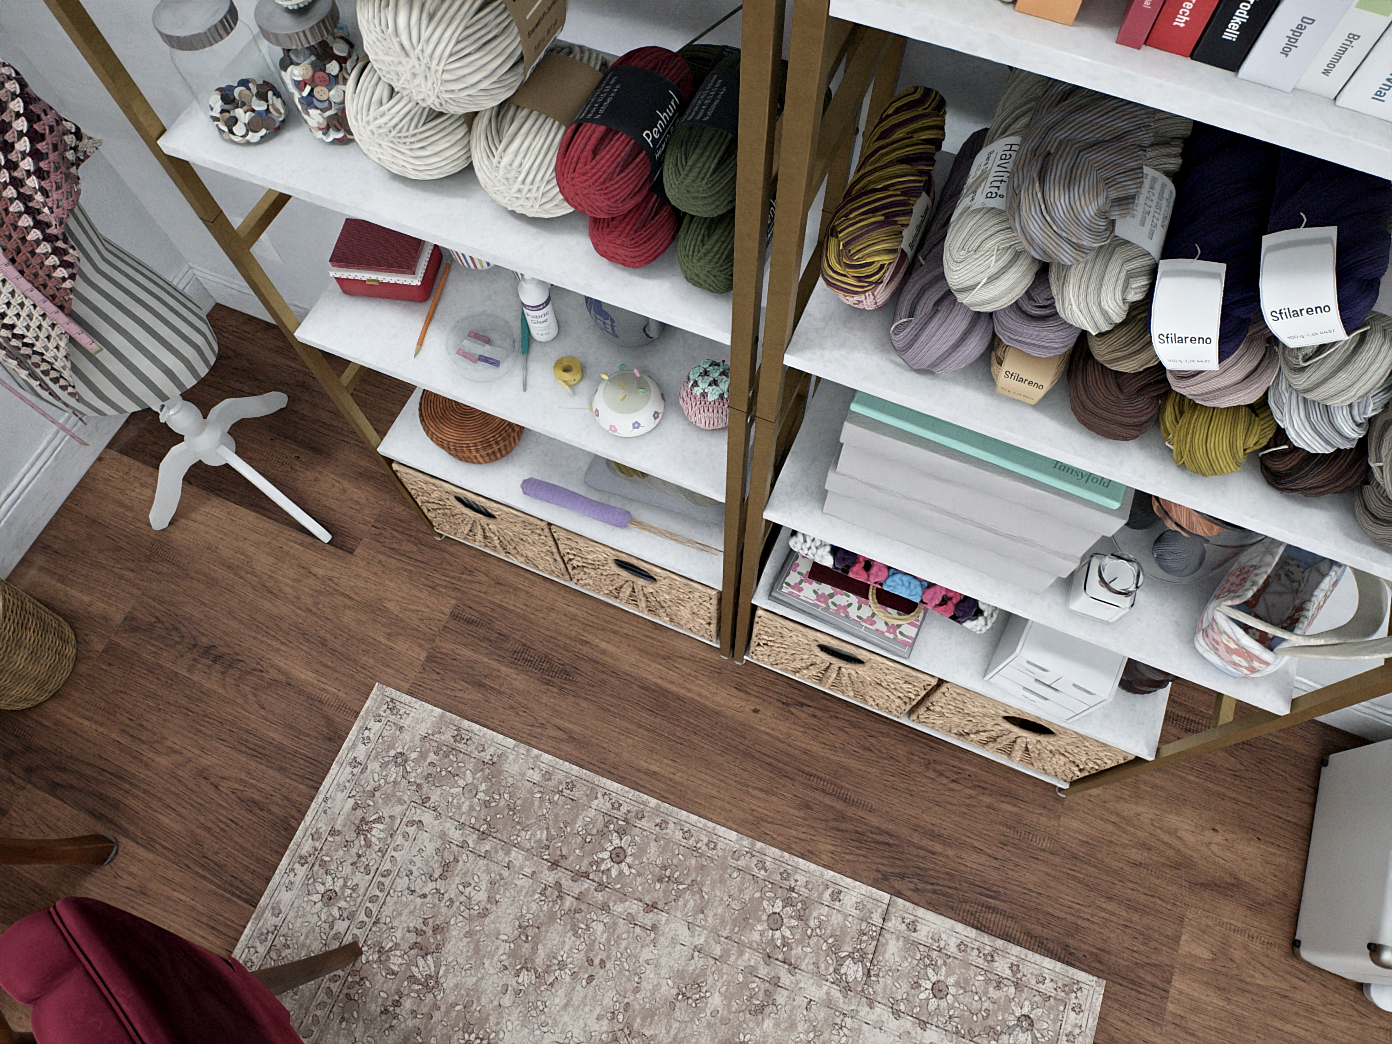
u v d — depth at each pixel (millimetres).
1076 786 1568
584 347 1187
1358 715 1621
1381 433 631
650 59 732
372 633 1802
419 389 1559
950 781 1671
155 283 1350
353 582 1848
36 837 1642
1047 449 738
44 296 1172
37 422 1816
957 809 1650
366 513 1913
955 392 756
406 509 1916
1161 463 726
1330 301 520
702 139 701
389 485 1940
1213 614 943
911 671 1393
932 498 945
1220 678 994
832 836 1634
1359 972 1427
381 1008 1518
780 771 1683
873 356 772
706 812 1654
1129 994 1517
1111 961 1540
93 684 1763
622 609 1818
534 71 767
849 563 1304
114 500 1933
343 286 1206
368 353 1188
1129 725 1306
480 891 1595
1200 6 414
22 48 1505
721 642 1685
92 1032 771
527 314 1140
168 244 1969
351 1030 1504
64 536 1898
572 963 1545
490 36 668
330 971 1493
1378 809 1456
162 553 1880
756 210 630
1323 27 395
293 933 1568
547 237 830
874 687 1547
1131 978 1528
